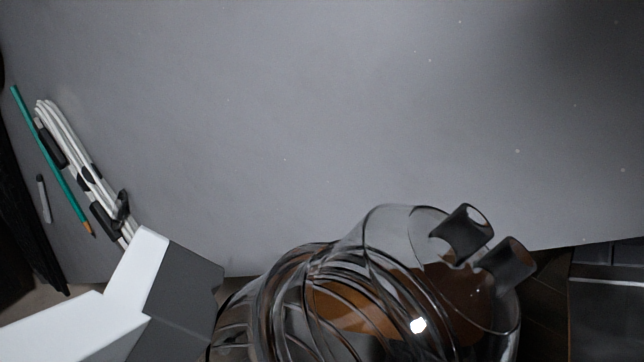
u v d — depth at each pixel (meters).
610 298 0.209
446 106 0.123
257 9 0.147
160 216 0.287
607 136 0.099
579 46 0.093
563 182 0.112
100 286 1.087
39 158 0.415
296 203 0.189
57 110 0.308
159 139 0.234
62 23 0.240
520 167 0.118
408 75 0.126
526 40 0.100
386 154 0.146
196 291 0.054
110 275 0.461
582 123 0.102
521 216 0.126
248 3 0.148
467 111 0.120
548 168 0.113
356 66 0.135
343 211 0.173
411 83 0.127
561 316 1.072
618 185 0.103
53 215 0.500
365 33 0.127
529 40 0.100
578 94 0.099
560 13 0.092
